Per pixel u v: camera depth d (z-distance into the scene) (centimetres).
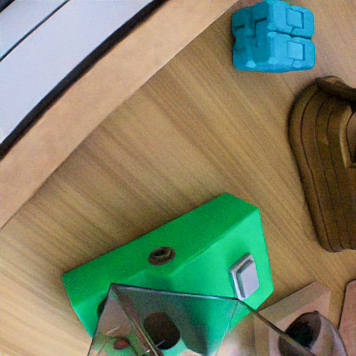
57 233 17.5
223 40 20.4
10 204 11.3
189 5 12.0
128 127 18.5
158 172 19.9
